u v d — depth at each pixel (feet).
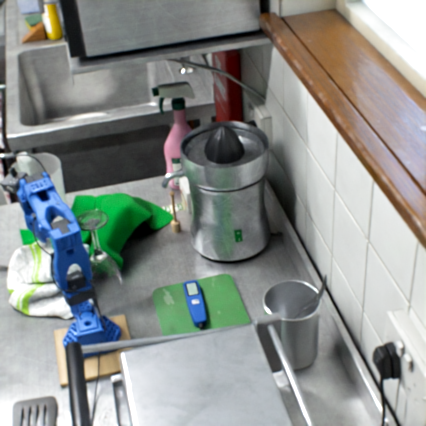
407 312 3.476
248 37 4.880
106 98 8.943
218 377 3.612
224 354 3.730
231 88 6.100
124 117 6.968
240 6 4.727
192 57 7.846
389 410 4.004
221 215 4.925
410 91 3.761
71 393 3.508
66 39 4.656
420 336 3.355
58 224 4.258
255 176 4.774
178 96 5.493
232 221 4.959
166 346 3.800
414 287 3.330
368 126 3.517
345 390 4.215
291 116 4.818
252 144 5.012
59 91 8.758
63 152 7.182
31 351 4.619
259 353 3.720
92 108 8.974
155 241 5.423
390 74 3.926
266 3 4.890
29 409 4.223
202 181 4.757
